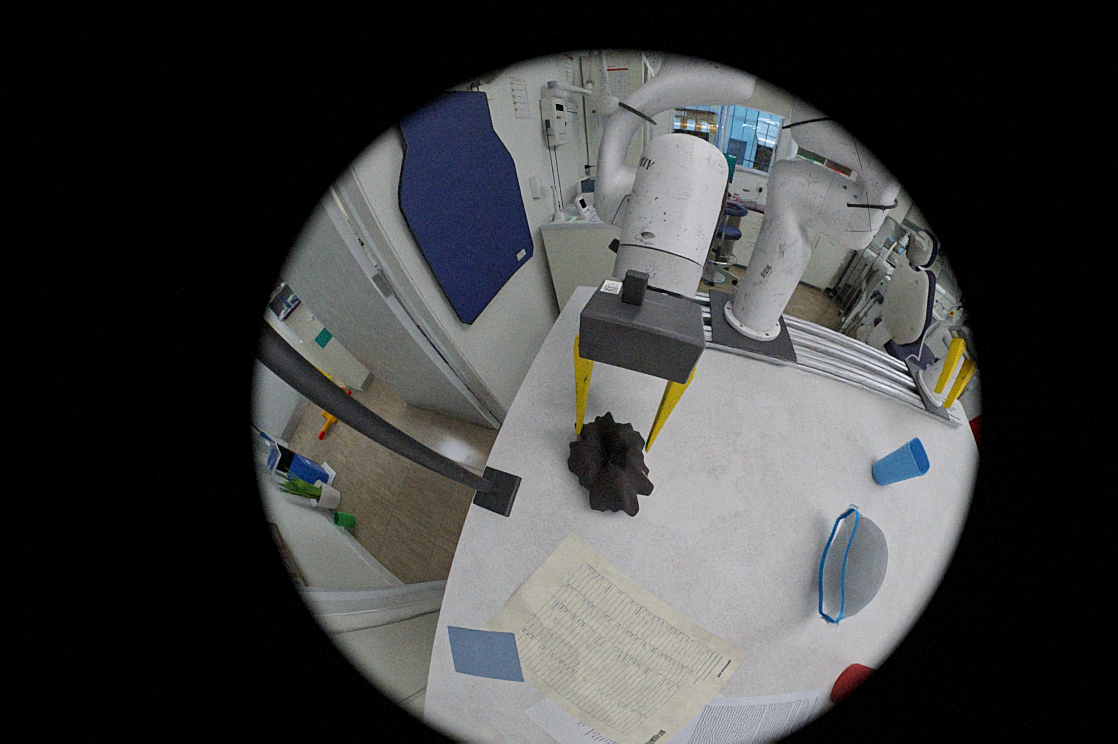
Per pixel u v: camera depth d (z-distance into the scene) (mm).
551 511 297
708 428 351
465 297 680
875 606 176
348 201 226
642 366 132
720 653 194
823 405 364
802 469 309
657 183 122
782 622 203
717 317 426
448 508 1115
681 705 157
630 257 157
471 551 266
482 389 1009
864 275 1011
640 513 294
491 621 219
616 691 175
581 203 914
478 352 890
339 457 1247
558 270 1154
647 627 220
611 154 143
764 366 410
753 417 357
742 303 378
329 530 804
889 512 249
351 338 754
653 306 125
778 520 276
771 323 375
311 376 66
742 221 1800
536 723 143
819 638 178
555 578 253
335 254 324
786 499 289
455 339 732
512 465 330
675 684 176
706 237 146
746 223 1803
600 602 238
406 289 513
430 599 665
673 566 259
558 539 279
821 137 99
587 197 1133
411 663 319
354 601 355
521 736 127
